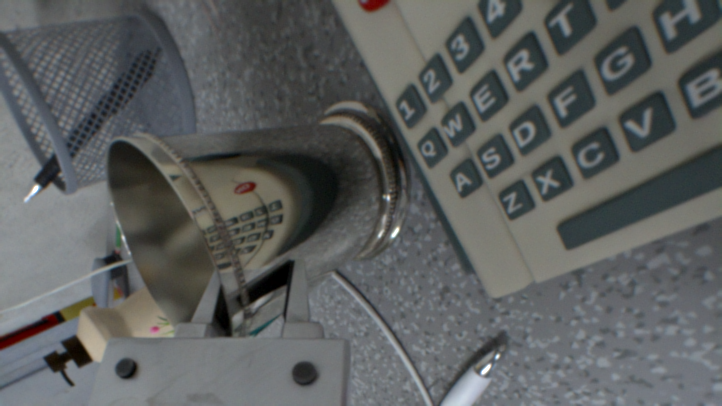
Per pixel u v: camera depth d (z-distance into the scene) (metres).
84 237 0.609
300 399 0.087
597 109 0.081
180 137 0.117
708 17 0.064
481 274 0.123
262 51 0.180
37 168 0.392
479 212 0.112
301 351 0.091
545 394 0.162
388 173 0.154
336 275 0.221
